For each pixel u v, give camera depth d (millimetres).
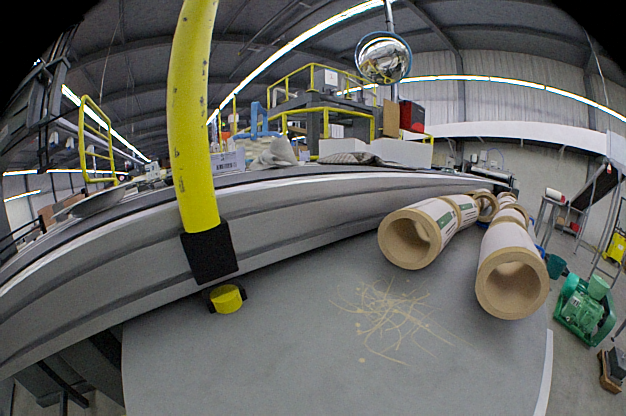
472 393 86
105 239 89
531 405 63
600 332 537
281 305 164
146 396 78
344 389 100
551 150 3134
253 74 3734
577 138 1718
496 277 176
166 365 103
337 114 2235
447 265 218
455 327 135
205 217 113
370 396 95
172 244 129
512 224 164
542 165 3650
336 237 243
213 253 134
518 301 131
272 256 196
